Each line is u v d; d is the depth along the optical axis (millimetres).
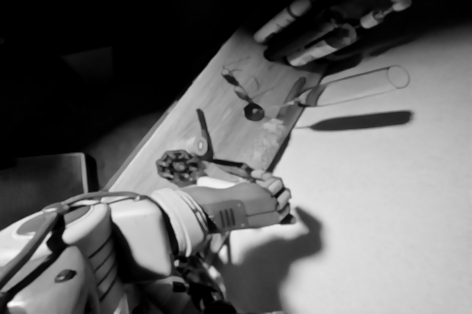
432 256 175
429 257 176
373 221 224
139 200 121
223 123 398
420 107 263
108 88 1148
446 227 179
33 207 844
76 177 894
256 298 271
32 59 1069
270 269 282
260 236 331
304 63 423
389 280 186
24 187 845
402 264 186
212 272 363
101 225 92
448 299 155
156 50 1239
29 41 1079
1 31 1053
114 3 1209
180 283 198
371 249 210
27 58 1064
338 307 201
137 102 1178
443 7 338
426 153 226
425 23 347
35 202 848
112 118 1136
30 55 1069
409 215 204
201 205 128
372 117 310
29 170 855
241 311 276
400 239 198
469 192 182
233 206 129
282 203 143
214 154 387
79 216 96
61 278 53
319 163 332
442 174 204
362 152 286
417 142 240
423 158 225
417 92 279
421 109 261
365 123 313
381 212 224
